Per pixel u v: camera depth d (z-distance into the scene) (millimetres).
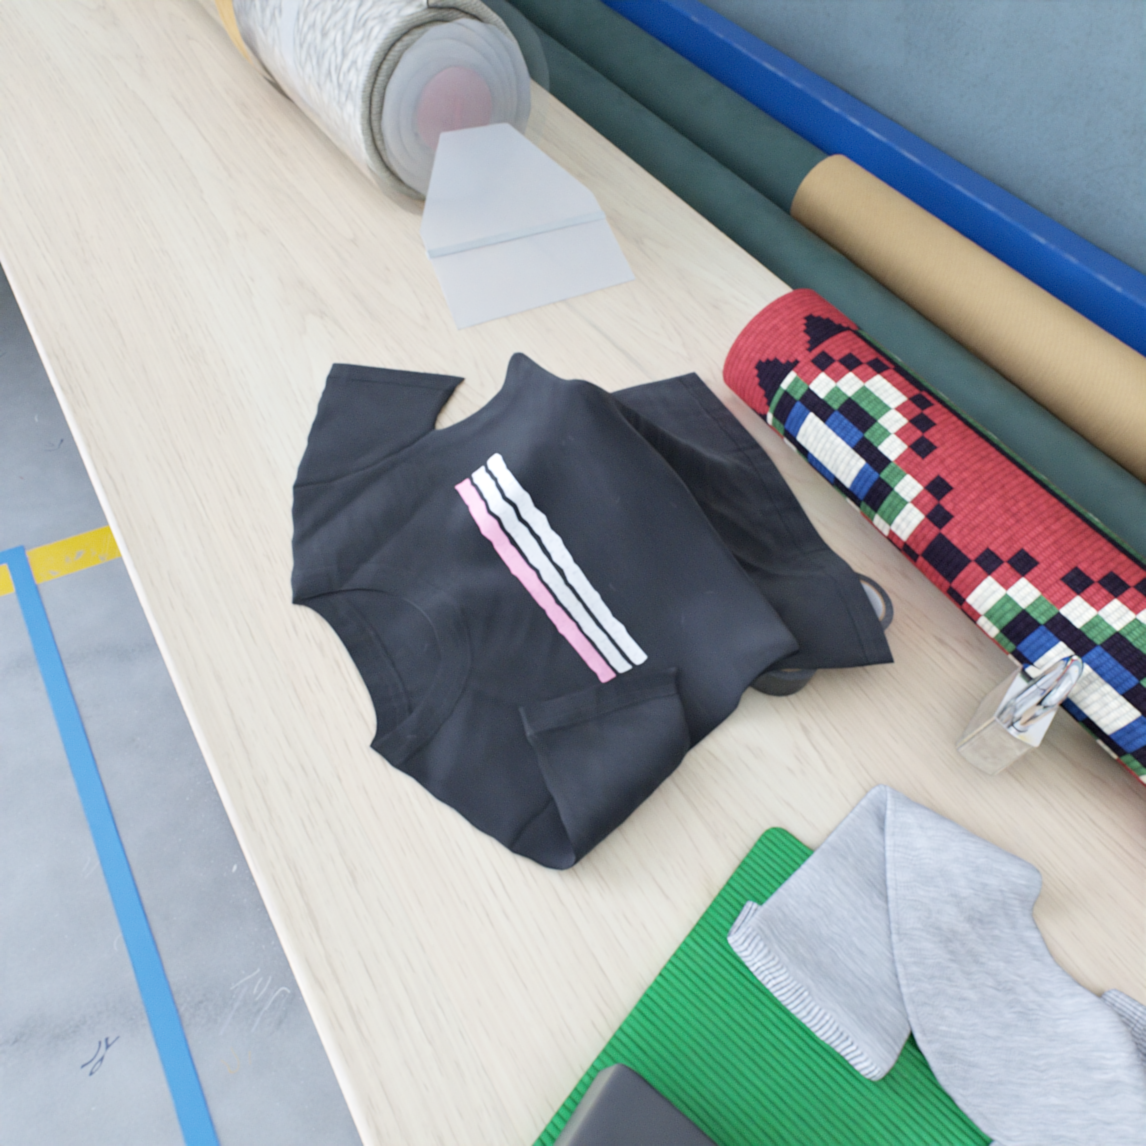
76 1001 943
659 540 435
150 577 410
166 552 421
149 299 547
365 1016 304
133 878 1033
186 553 423
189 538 429
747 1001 323
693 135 936
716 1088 303
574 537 446
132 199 619
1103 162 784
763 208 768
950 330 694
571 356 578
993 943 354
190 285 564
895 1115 306
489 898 338
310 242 619
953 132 893
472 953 324
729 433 546
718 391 578
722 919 342
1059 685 365
